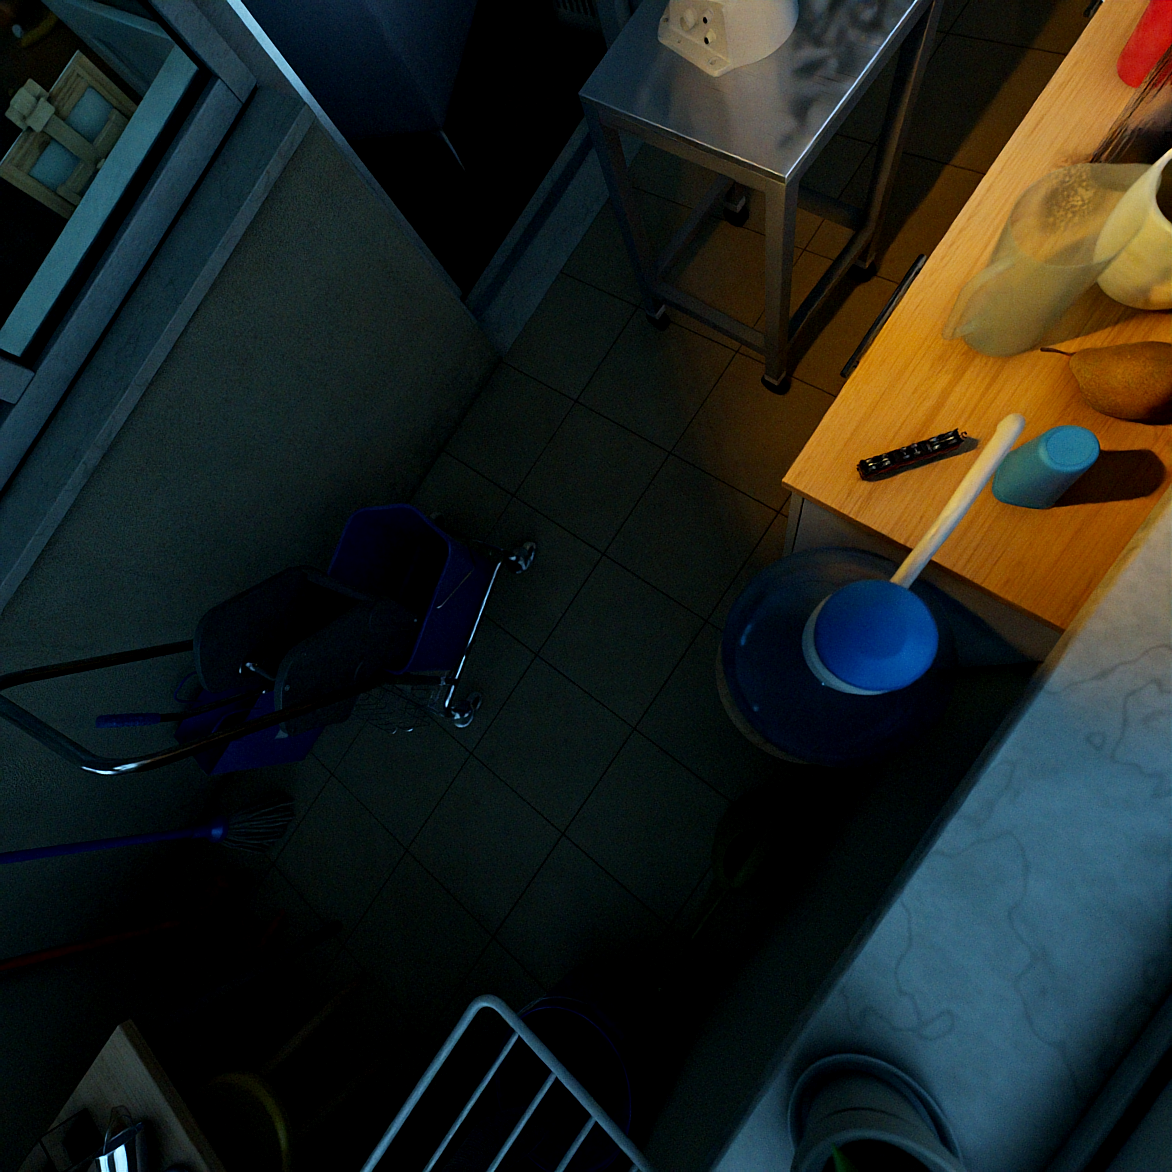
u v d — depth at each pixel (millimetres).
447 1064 1553
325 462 1536
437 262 1807
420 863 1675
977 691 1003
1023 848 502
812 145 902
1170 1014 450
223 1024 1777
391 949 1655
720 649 1094
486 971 1564
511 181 1993
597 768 1566
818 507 805
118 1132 1107
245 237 1099
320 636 1095
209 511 1344
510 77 2073
